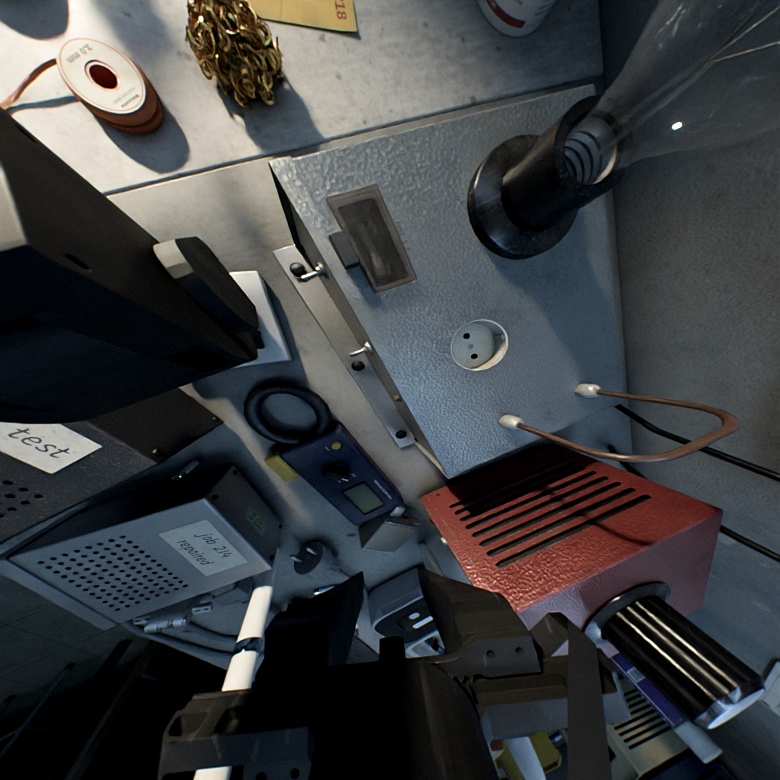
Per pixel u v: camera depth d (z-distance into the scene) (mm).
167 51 127
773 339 183
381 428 234
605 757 61
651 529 163
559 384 169
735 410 225
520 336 148
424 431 154
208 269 74
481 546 188
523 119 110
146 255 61
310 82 143
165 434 134
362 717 67
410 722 65
